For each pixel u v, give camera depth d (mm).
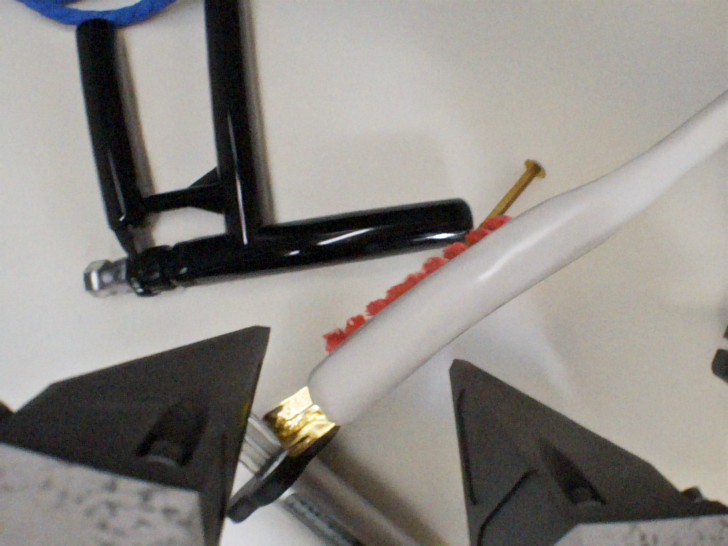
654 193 88
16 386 216
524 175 214
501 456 79
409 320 95
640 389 225
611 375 224
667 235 226
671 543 52
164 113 219
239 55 197
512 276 97
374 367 91
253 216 196
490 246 98
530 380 223
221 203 199
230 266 194
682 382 225
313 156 221
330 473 199
